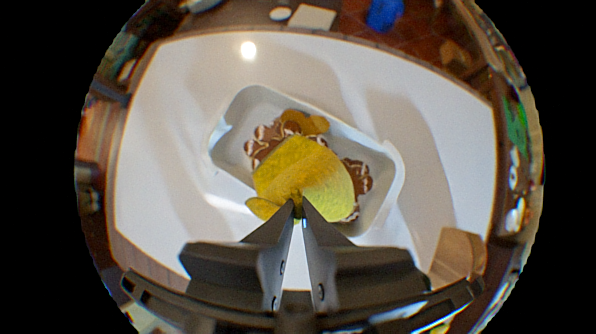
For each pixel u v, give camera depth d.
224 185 0.349
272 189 0.188
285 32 0.378
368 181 0.305
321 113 0.284
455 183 0.355
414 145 0.360
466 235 0.259
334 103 0.363
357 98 0.365
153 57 0.374
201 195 0.347
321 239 0.074
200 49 0.373
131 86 0.368
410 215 0.349
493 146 0.365
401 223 0.348
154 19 0.656
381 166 0.323
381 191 0.299
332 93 0.365
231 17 0.529
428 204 0.351
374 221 0.274
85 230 0.453
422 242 0.345
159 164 0.350
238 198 0.348
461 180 0.356
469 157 0.360
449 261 0.282
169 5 0.565
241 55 0.370
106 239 0.762
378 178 0.331
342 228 0.308
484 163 0.360
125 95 0.354
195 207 0.345
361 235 0.272
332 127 0.309
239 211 0.346
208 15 0.511
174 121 0.358
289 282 0.337
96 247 0.509
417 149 0.359
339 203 0.190
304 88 0.365
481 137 0.365
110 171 0.348
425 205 0.351
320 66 0.369
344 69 0.369
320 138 0.279
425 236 0.346
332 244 0.071
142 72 0.372
